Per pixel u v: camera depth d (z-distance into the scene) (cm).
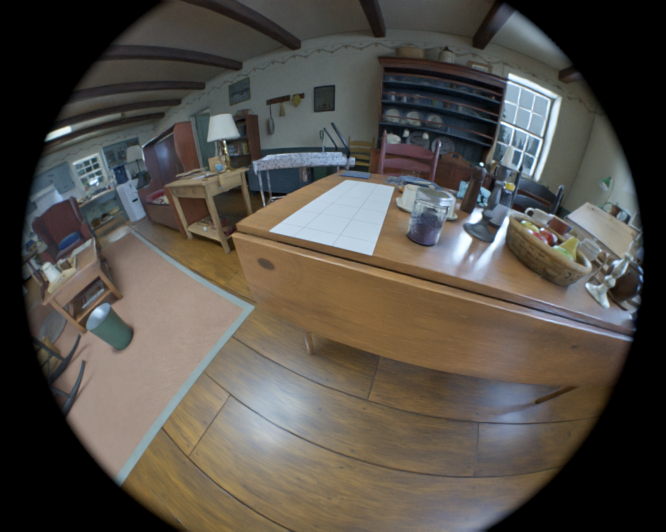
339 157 140.9
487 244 33.8
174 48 81.8
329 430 55.0
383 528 20.0
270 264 37.8
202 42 94.4
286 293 41.9
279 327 96.5
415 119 157.4
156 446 32.5
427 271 26.5
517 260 28.9
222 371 71.6
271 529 18.9
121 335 62.9
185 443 39.2
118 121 182.1
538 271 24.5
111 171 264.6
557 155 103.4
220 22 71.7
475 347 28.5
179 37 68.1
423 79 136.6
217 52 128.0
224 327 92.1
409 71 133.4
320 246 32.3
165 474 24.3
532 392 49.6
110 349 59.8
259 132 259.9
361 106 188.0
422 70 122.9
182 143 132.6
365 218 40.4
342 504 29.6
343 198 52.0
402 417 57.9
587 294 18.1
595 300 16.0
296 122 230.8
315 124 224.5
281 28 106.9
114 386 44.3
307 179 171.9
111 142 229.3
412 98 156.3
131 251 154.4
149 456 27.3
